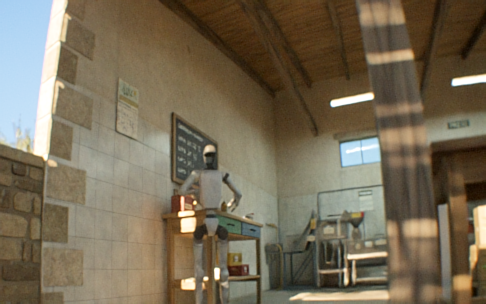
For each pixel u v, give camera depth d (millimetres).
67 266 2225
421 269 914
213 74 4644
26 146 11609
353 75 6335
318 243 5763
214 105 4592
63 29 2276
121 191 2806
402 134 986
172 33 3719
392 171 997
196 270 2789
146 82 3222
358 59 5702
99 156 2595
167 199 3415
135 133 3005
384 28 1038
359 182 6116
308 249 6250
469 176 1054
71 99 2344
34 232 2016
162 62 3497
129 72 2990
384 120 1024
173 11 3695
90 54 2534
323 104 6665
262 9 3809
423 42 4824
